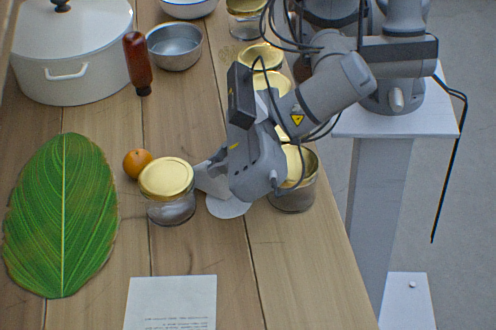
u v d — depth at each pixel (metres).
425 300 1.870
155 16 1.423
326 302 0.869
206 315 0.862
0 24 0.622
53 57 1.119
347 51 0.895
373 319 0.847
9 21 0.634
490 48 2.793
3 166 1.092
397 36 0.892
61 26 1.155
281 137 0.998
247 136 0.902
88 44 1.136
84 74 1.156
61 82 1.158
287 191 0.815
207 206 1.003
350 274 0.901
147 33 1.266
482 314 1.845
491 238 2.042
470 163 2.289
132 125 1.156
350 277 0.897
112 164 1.084
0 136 1.149
